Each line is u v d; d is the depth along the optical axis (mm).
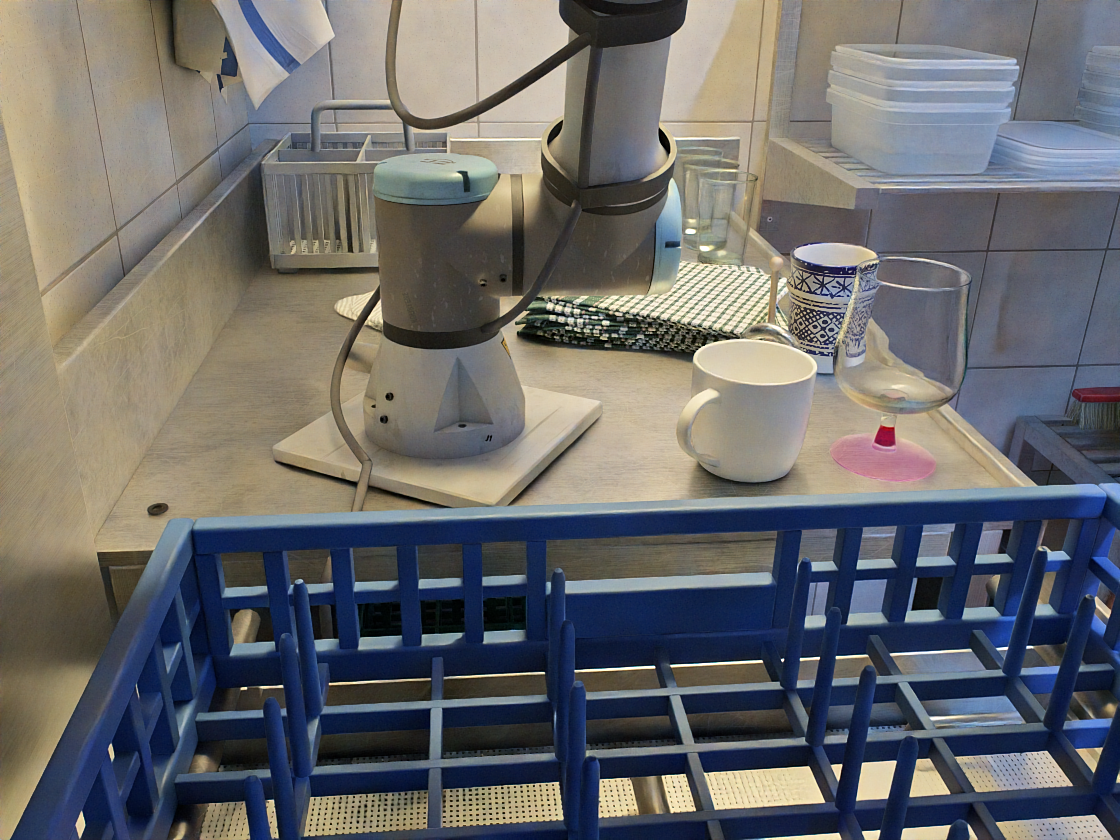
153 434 786
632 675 634
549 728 646
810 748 466
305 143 1343
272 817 657
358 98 1371
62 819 321
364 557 660
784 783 620
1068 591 545
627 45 584
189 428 807
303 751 439
